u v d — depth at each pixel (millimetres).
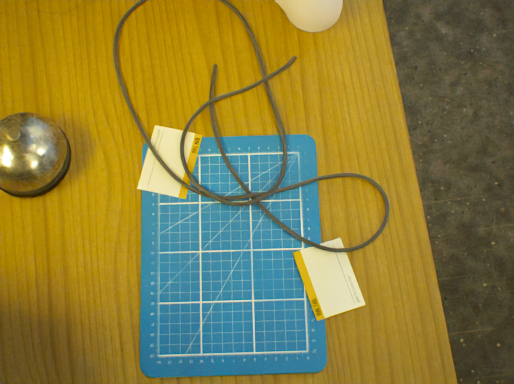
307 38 974
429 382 858
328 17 953
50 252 902
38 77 962
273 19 981
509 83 1996
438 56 2019
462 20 2046
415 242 902
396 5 2060
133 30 979
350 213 912
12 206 917
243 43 973
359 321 877
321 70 962
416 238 903
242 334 872
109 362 867
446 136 1958
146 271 892
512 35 2033
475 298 1846
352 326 876
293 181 920
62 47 973
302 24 961
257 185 919
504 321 1831
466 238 1886
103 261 898
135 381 861
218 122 944
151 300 883
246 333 872
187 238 902
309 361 863
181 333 872
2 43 975
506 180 1925
